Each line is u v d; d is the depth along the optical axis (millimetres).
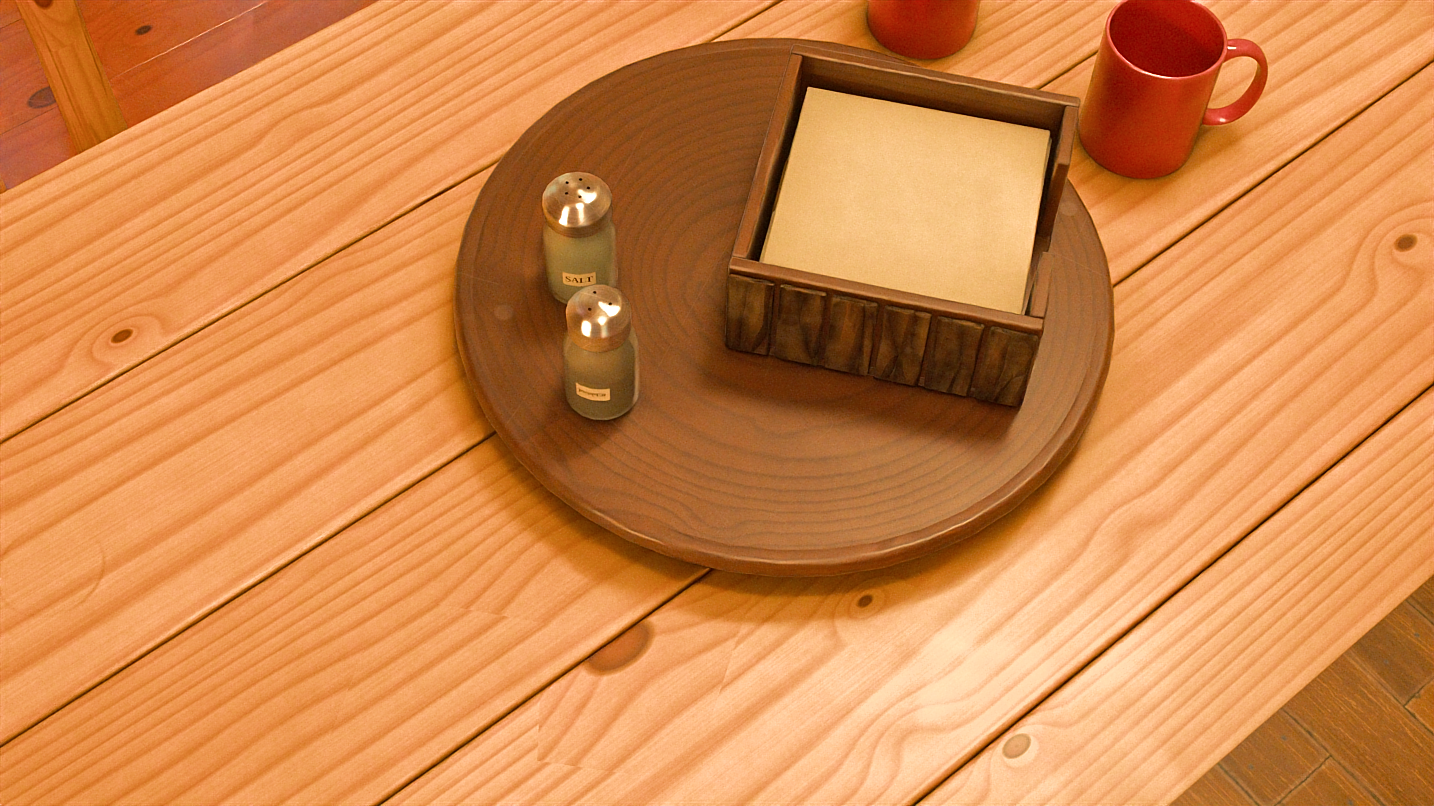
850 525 1063
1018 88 1154
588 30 1334
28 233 1214
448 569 1082
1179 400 1165
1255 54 1227
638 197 1197
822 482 1079
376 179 1249
